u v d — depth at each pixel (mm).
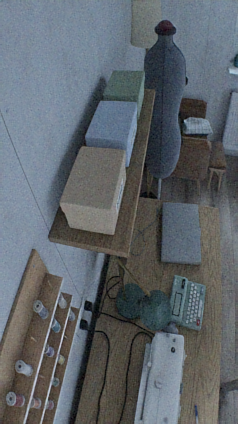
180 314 1000
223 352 1556
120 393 890
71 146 719
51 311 538
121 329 1043
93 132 689
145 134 805
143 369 861
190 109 2312
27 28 416
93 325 1167
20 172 470
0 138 394
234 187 2386
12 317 454
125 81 847
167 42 1003
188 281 1102
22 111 450
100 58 893
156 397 641
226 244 2041
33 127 499
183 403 838
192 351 951
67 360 652
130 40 1435
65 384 812
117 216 621
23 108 452
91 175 593
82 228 612
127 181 694
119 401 872
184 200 2361
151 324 755
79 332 919
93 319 1158
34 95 485
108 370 948
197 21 1811
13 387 443
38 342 498
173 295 1051
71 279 816
